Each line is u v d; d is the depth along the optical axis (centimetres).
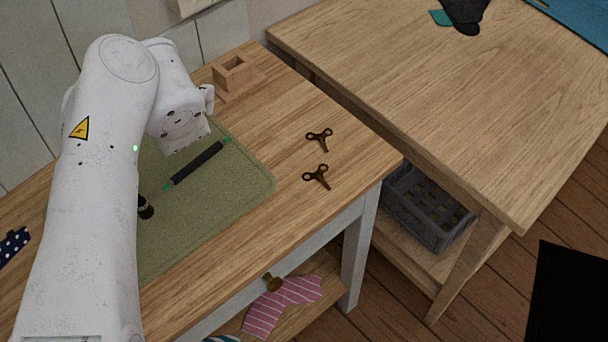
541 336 132.9
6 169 73.3
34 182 78.1
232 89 88.9
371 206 92.6
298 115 86.9
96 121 37.8
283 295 123.4
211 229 72.5
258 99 89.4
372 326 138.7
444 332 136.8
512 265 149.5
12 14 57.8
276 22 104.4
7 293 64.6
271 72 93.9
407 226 134.0
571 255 150.5
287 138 83.7
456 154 81.5
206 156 79.2
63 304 26.8
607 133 185.0
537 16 108.2
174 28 84.4
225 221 73.4
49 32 64.9
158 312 64.5
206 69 94.8
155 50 48.9
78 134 37.0
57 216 31.9
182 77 49.2
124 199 35.6
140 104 41.6
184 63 91.1
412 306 142.3
